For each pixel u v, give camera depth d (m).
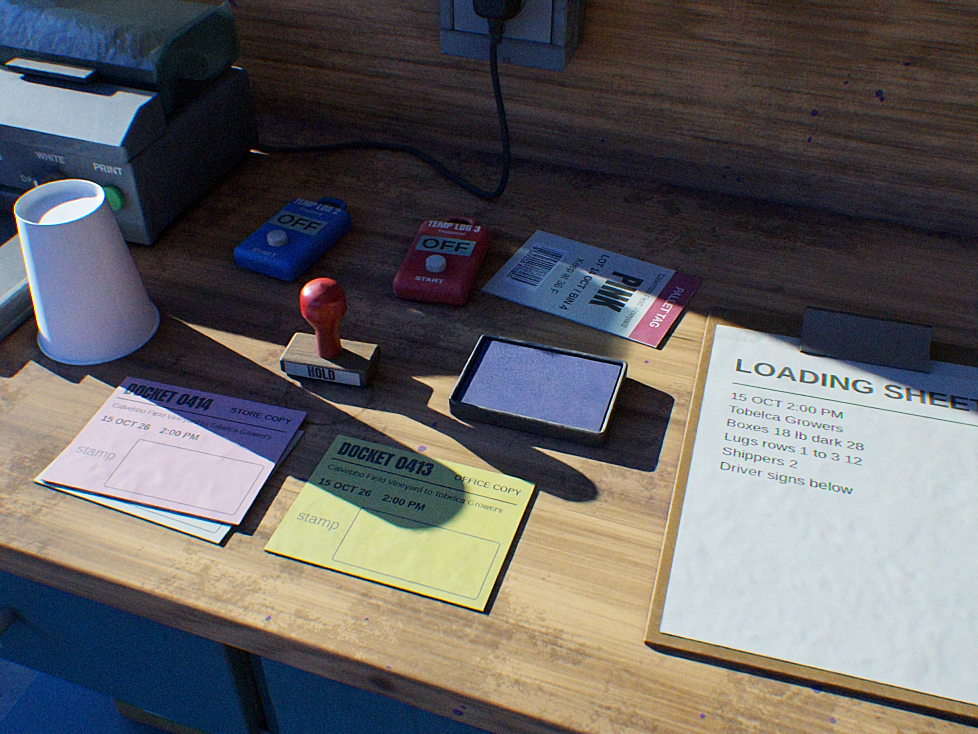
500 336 0.756
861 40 0.815
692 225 0.896
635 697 0.546
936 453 0.676
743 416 0.704
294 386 0.736
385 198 0.931
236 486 0.656
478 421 0.706
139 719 1.167
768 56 0.848
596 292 0.818
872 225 0.895
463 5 0.847
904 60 0.813
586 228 0.892
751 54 0.851
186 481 0.659
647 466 0.675
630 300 0.810
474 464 0.676
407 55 0.963
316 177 0.960
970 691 0.542
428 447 0.689
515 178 0.957
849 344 0.755
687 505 0.642
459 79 0.959
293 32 0.990
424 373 0.746
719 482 0.657
